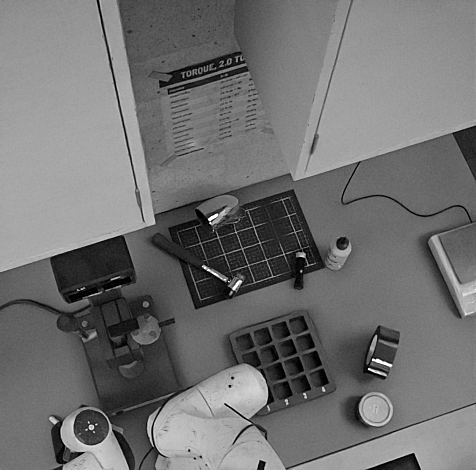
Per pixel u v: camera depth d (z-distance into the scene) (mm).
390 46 891
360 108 1015
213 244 1810
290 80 1023
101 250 1303
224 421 1222
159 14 1160
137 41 1204
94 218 1065
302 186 1858
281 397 1689
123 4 1113
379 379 1706
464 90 1069
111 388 1660
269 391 1685
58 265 1295
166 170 1651
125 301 1443
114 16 684
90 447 1306
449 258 1739
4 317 1760
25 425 1681
